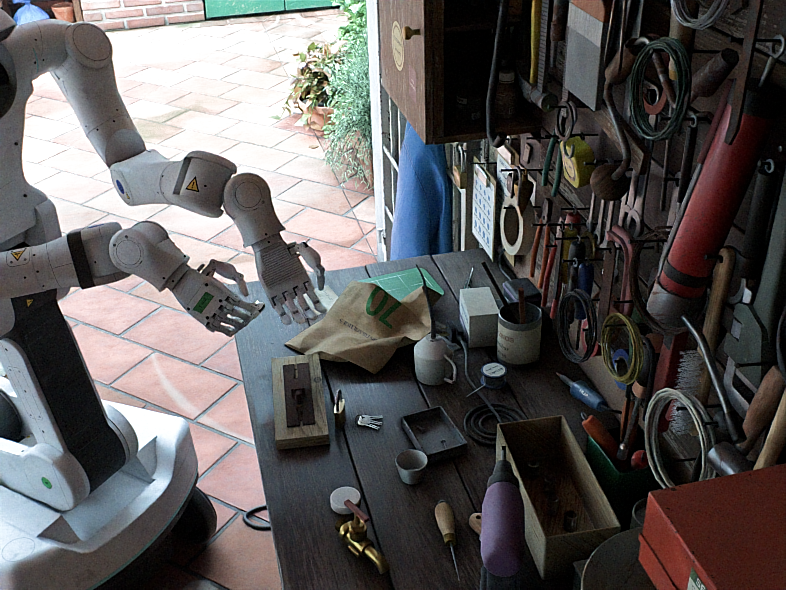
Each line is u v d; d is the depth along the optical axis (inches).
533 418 64.32
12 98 66.33
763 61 40.44
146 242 61.61
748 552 28.13
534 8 57.80
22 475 80.29
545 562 51.54
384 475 59.96
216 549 95.04
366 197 163.63
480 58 78.34
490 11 66.24
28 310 73.27
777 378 39.26
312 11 268.29
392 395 66.98
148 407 115.12
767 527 28.96
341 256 145.85
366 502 58.08
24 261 62.12
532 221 67.35
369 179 165.84
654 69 49.68
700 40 44.97
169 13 258.74
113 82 71.48
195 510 91.82
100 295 138.12
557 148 64.22
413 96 68.17
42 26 67.77
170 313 133.35
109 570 80.31
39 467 77.97
